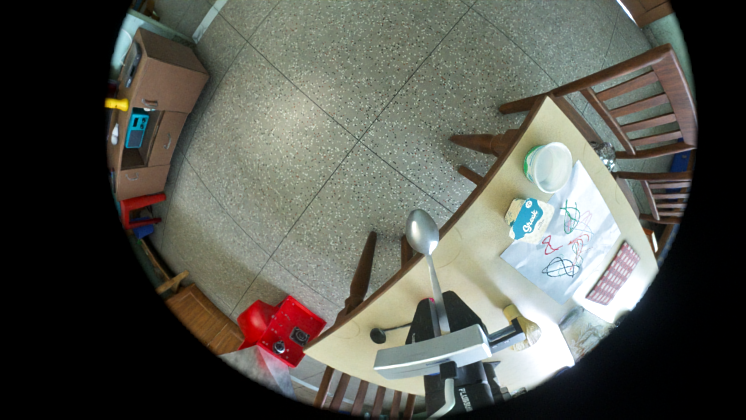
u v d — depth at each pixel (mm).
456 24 1087
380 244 1056
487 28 1087
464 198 1063
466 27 1087
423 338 166
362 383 422
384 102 1075
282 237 1054
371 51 1082
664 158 1069
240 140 1068
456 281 315
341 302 1044
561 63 1084
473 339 108
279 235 1055
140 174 722
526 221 268
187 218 1051
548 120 323
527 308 313
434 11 1088
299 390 994
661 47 226
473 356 100
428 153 1069
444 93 1077
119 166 521
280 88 1076
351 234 1057
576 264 314
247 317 789
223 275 1041
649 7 846
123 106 489
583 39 1090
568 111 635
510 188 320
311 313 1036
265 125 1071
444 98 1076
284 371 521
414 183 1065
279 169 1065
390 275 1051
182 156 1064
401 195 1064
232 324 992
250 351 507
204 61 1081
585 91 509
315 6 1089
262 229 1055
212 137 1068
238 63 1080
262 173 1064
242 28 1086
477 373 102
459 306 192
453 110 1075
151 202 894
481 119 1074
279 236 1055
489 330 311
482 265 316
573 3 1097
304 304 1041
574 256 315
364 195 1063
